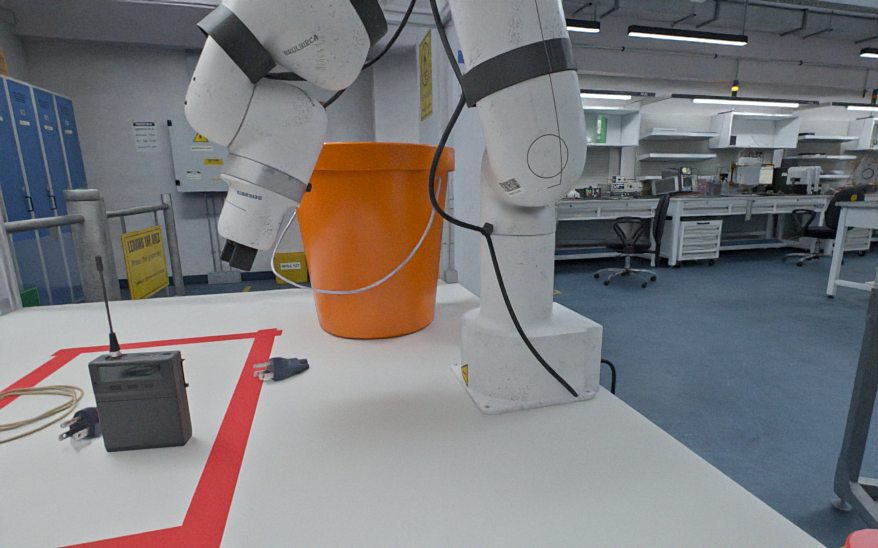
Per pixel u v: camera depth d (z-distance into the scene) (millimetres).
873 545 185
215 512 319
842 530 1376
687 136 5886
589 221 5926
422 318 698
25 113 3340
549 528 301
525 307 464
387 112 4827
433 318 742
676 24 5468
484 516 313
